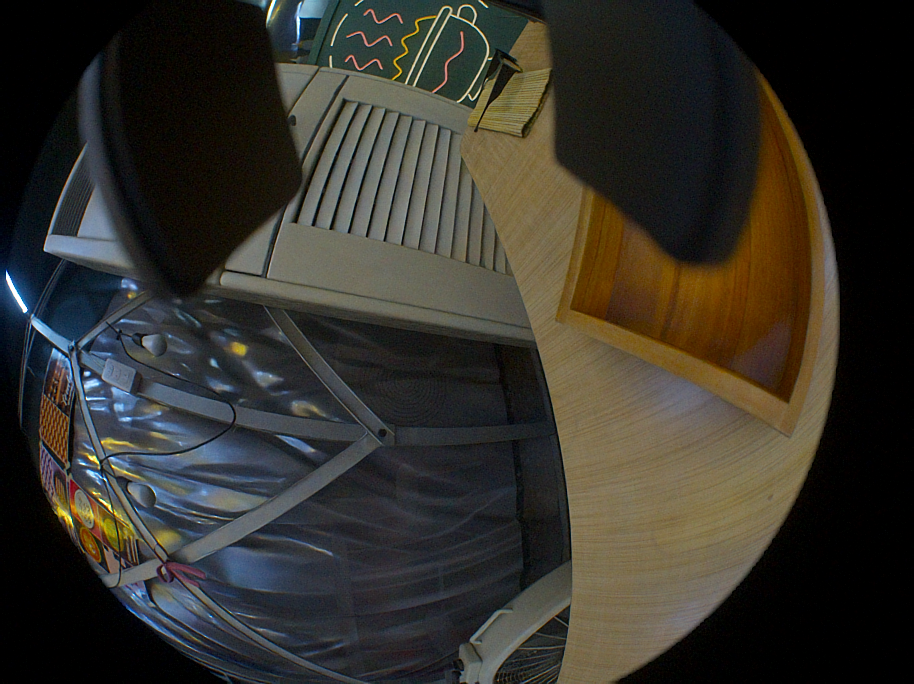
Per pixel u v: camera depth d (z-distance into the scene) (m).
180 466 1.144
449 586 1.180
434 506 1.727
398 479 1.305
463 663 0.156
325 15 0.470
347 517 1.509
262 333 2.074
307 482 0.501
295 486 0.483
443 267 0.490
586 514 0.121
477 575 1.009
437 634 0.489
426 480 1.901
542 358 0.210
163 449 1.129
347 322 1.578
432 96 0.519
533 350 1.192
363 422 0.634
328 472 0.536
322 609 0.914
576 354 0.176
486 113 0.363
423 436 0.687
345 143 0.448
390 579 1.273
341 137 0.438
